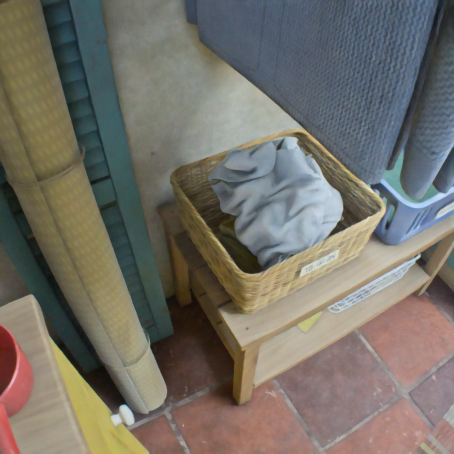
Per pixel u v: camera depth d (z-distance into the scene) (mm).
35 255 749
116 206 802
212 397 1044
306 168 711
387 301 1099
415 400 1028
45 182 527
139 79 695
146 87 714
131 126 758
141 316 1049
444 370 1081
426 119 281
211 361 1112
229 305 773
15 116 455
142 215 826
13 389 268
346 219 853
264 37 426
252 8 420
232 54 495
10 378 307
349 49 315
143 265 919
